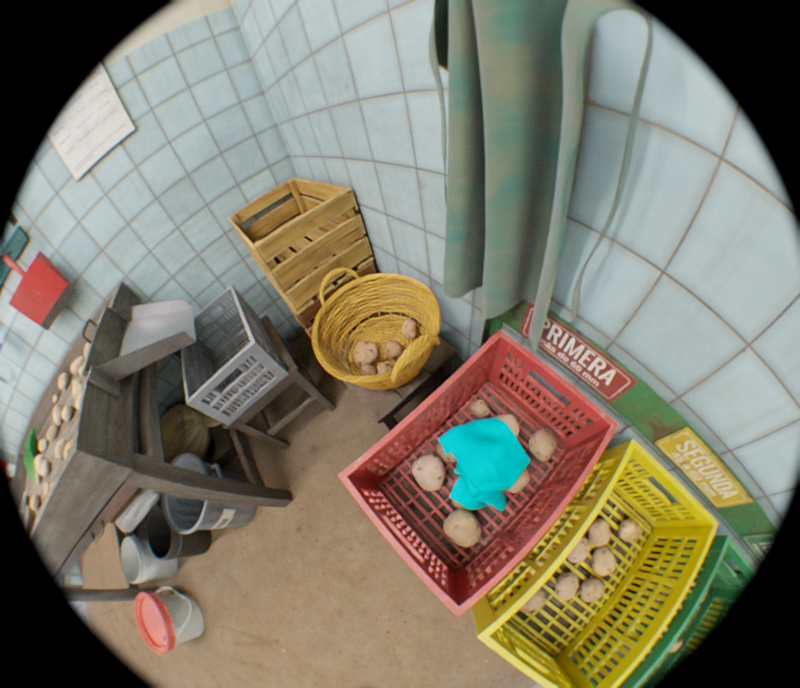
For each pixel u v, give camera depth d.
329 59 0.309
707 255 0.134
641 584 0.235
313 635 0.605
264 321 0.969
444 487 0.503
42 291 0.299
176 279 0.789
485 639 0.204
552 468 0.475
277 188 0.853
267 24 0.274
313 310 0.807
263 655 0.527
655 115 0.098
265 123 0.658
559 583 0.317
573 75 0.082
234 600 0.683
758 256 0.079
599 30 0.070
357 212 0.732
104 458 0.264
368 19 0.194
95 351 0.364
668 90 0.070
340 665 0.521
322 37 0.263
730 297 0.126
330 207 0.625
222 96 0.482
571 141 0.120
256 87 0.533
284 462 1.054
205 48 0.308
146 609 0.432
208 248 0.825
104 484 0.270
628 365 0.312
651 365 0.272
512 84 0.134
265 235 0.976
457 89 0.177
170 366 0.955
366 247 0.802
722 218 0.100
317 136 0.571
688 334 0.197
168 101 0.365
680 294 0.186
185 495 0.481
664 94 0.076
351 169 0.581
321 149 0.610
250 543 0.848
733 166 0.062
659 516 0.305
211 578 0.740
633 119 0.090
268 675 0.462
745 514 0.119
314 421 1.147
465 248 0.345
